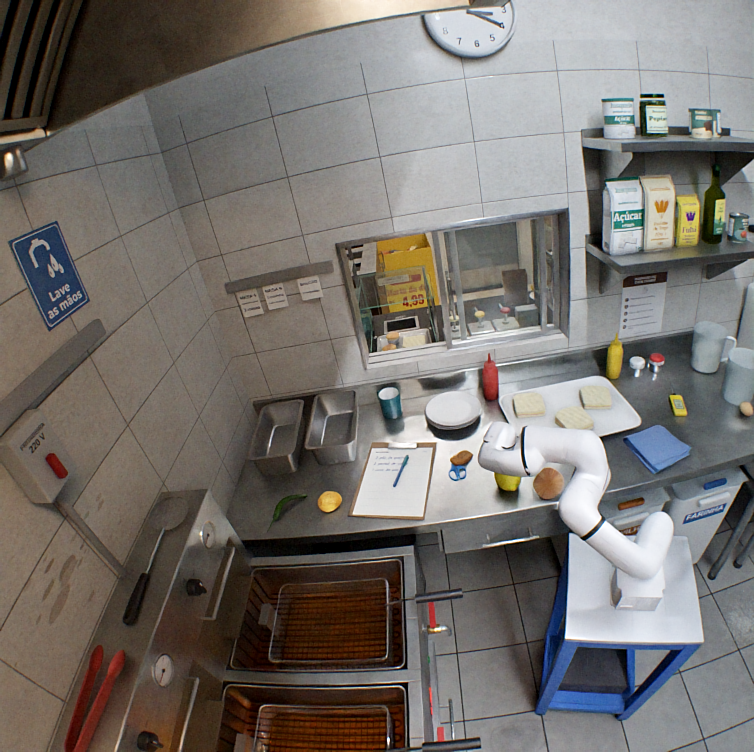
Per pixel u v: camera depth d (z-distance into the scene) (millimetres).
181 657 720
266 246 1400
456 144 1213
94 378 853
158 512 954
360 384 1673
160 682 630
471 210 1321
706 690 1099
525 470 906
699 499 1240
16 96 482
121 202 1008
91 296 871
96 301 888
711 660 1189
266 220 1353
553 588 1717
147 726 555
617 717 1132
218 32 547
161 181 1223
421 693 754
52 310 740
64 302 777
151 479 1000
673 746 977
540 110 1139
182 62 570
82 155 846
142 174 1115
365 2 526
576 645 871
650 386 1416
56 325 748
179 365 1233
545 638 1445
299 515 1269
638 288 1426
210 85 1118
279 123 1188
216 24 540
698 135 959
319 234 1377
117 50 548
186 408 1235
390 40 1053
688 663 1221
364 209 1331
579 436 840
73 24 500
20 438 566
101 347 890
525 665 1451
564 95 1107
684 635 763
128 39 540
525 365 1592
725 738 913
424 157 1239
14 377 629
